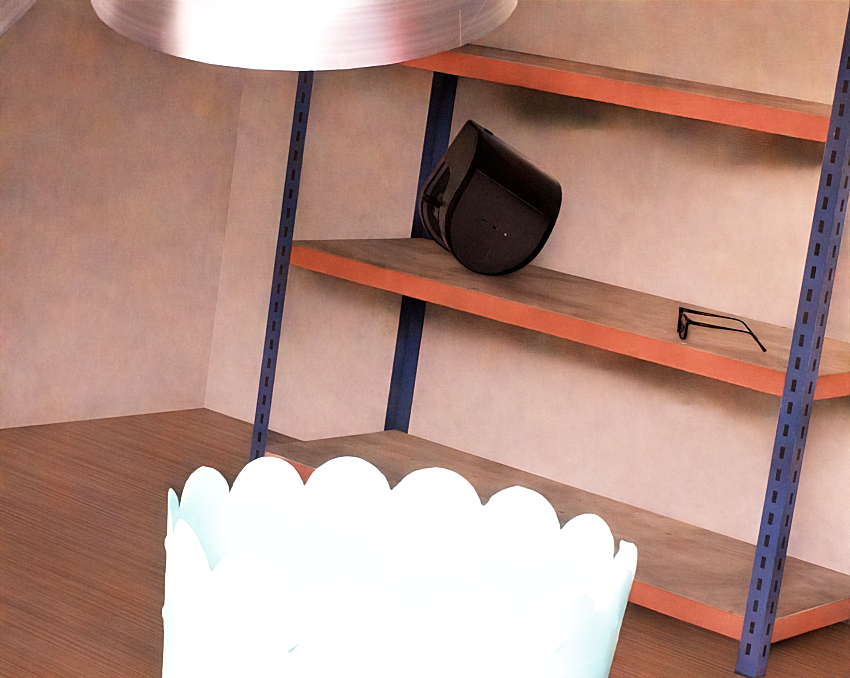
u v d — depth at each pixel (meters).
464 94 4.479
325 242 4.258
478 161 4.083
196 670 0.793
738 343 3.723
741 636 3.571
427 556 0.937
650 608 3.687
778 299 4.030
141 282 4.768
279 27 0.614
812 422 3.997
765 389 3.522
